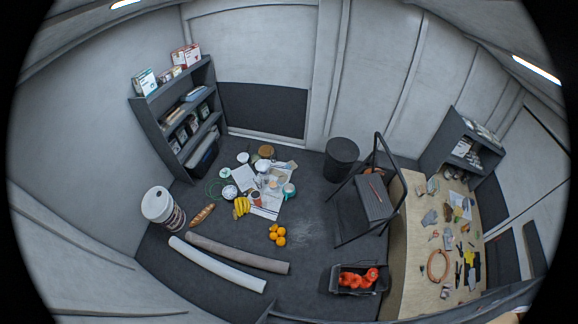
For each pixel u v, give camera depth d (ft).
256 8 3.312
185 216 4.703
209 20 3.690
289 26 3.602
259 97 5.607
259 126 6.625
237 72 5.048
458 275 2.247
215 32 4.017
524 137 1.408
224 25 3.811
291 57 4.303
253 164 5.954
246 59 4.630
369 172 4.930
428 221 3.514
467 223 2.953
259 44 4.176
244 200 4.921
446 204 3.735
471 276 2.023
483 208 3.226
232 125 6.965
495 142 2.453
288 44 4.018
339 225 4.327
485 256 2.266
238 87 5.478
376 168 4.909
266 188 5.486
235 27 3.839
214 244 3.969
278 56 4.363
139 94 2.961
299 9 3.168
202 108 5.554
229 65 4.893
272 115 6.060
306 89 4.957
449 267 2.488
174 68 3.406
